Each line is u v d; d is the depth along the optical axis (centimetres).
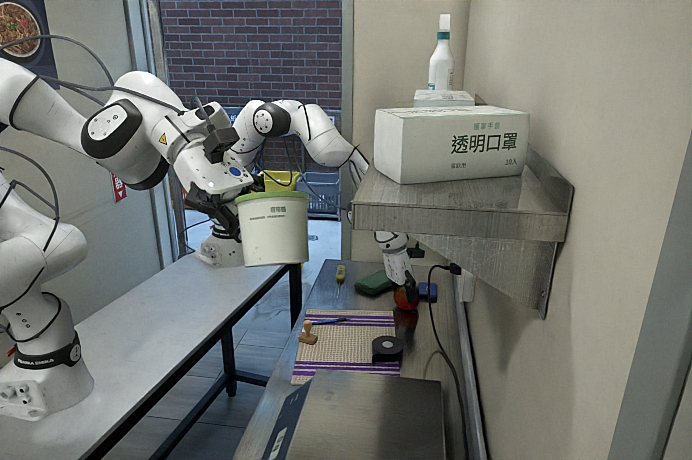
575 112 53.1
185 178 78.4
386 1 198.9
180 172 79.0
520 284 61.3
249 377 222.2
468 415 107.6
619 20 42.5
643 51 37.4
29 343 101.6
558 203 55.5
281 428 96.2
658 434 30.5
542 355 60.2
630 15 40.2
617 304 39.4
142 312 146.2
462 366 124.0
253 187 82.3
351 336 135.9
